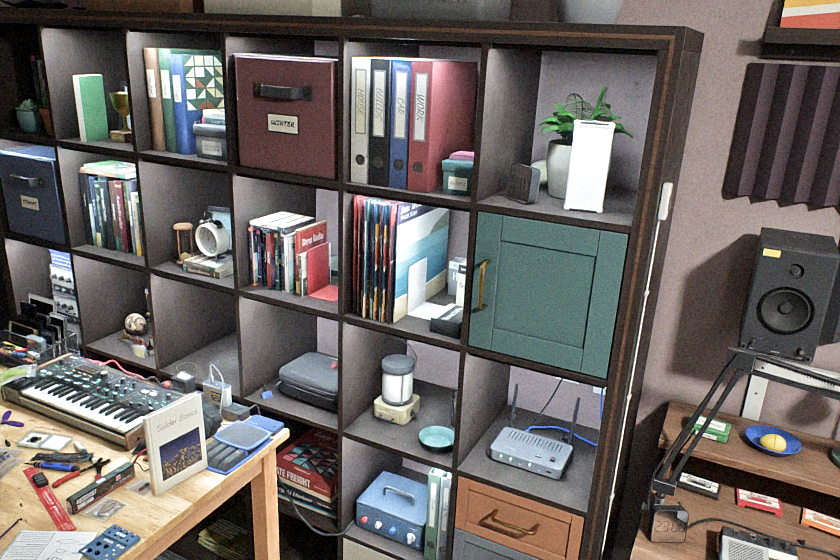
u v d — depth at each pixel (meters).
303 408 1.956
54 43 1.985
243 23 1.608
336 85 1.561
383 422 1.903
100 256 2.111
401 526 1.917
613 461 1.495
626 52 1.253
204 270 1.963
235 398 2.013
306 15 1.573
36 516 1.499
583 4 1.354
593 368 1.457
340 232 1.659
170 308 2.133
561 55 1.707
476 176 1.451
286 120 1.643
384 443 1.803
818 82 1.444
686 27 1.184
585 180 1.409
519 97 1.592
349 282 1.730
